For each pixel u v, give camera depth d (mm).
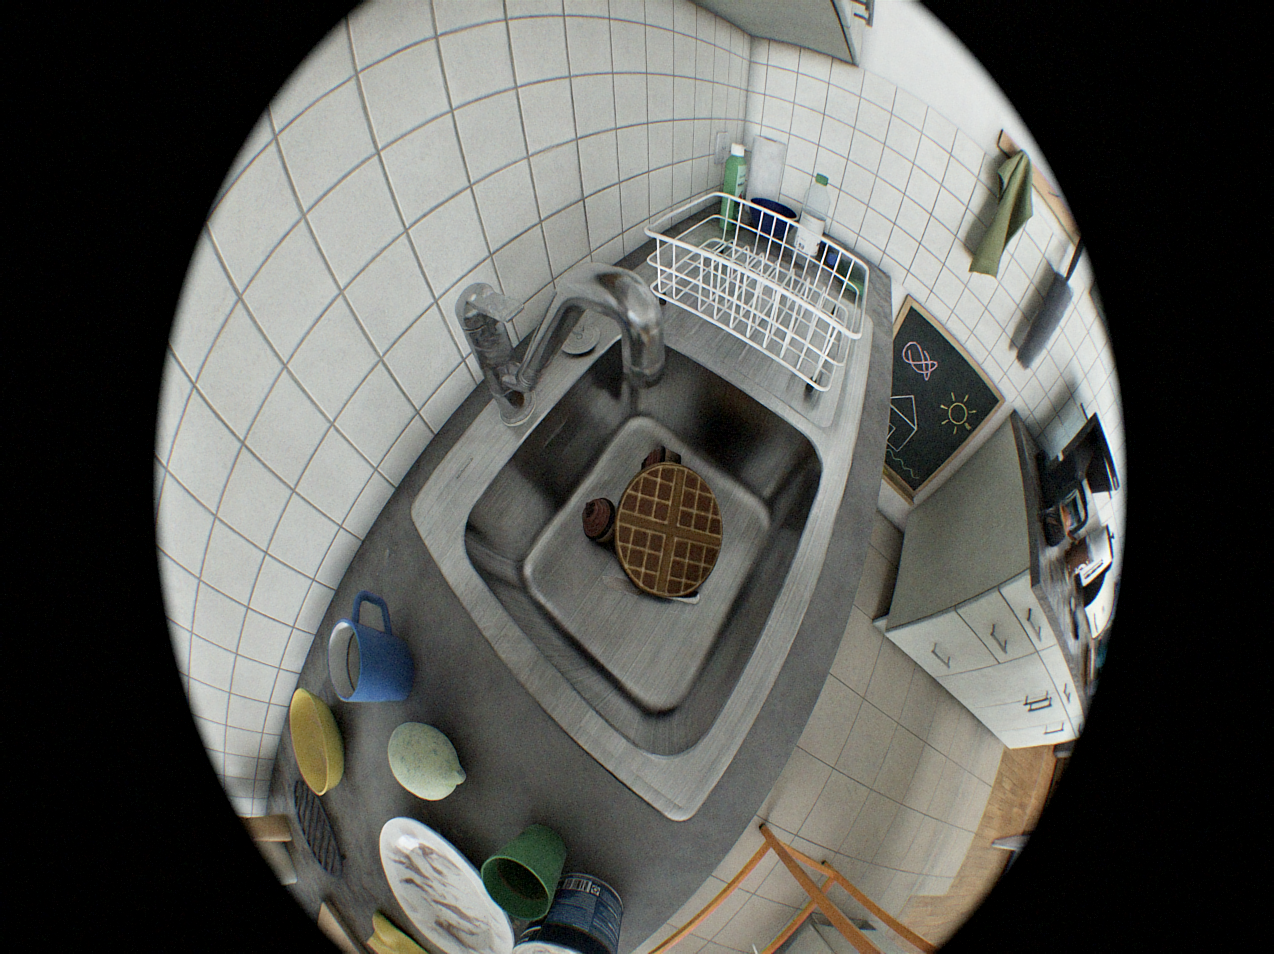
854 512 332
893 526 1235
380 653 217
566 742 247
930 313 589
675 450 588
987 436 590
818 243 529
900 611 877
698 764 233
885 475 1079
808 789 800
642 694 416
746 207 721
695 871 181
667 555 456
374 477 325
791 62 351
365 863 116
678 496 470
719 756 234
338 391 229
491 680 271
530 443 405
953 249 396
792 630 280
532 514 480
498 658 281
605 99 301
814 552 313
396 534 340
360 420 274
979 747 579
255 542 145
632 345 149
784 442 418
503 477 386
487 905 132
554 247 427
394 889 104
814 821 727
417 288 272
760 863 679
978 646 501
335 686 168
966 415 640
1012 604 334
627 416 601
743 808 209
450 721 247
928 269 509
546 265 435
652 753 244
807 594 294
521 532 473
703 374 446
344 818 143
